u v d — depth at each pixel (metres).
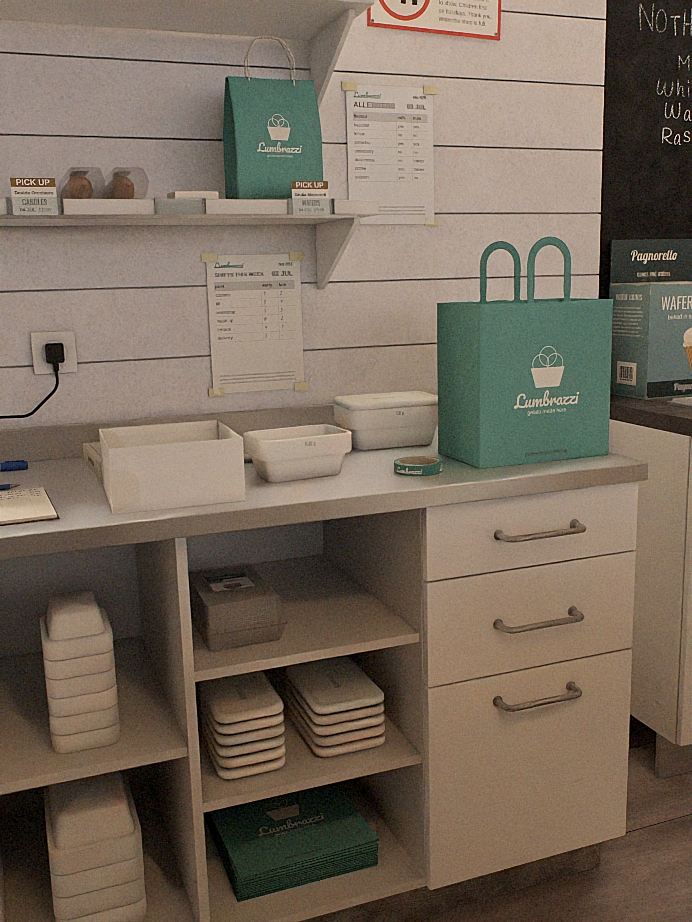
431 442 1.928
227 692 1.677
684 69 2.456
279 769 1.646
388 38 1.994
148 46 1.824
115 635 1.983
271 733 1.614
